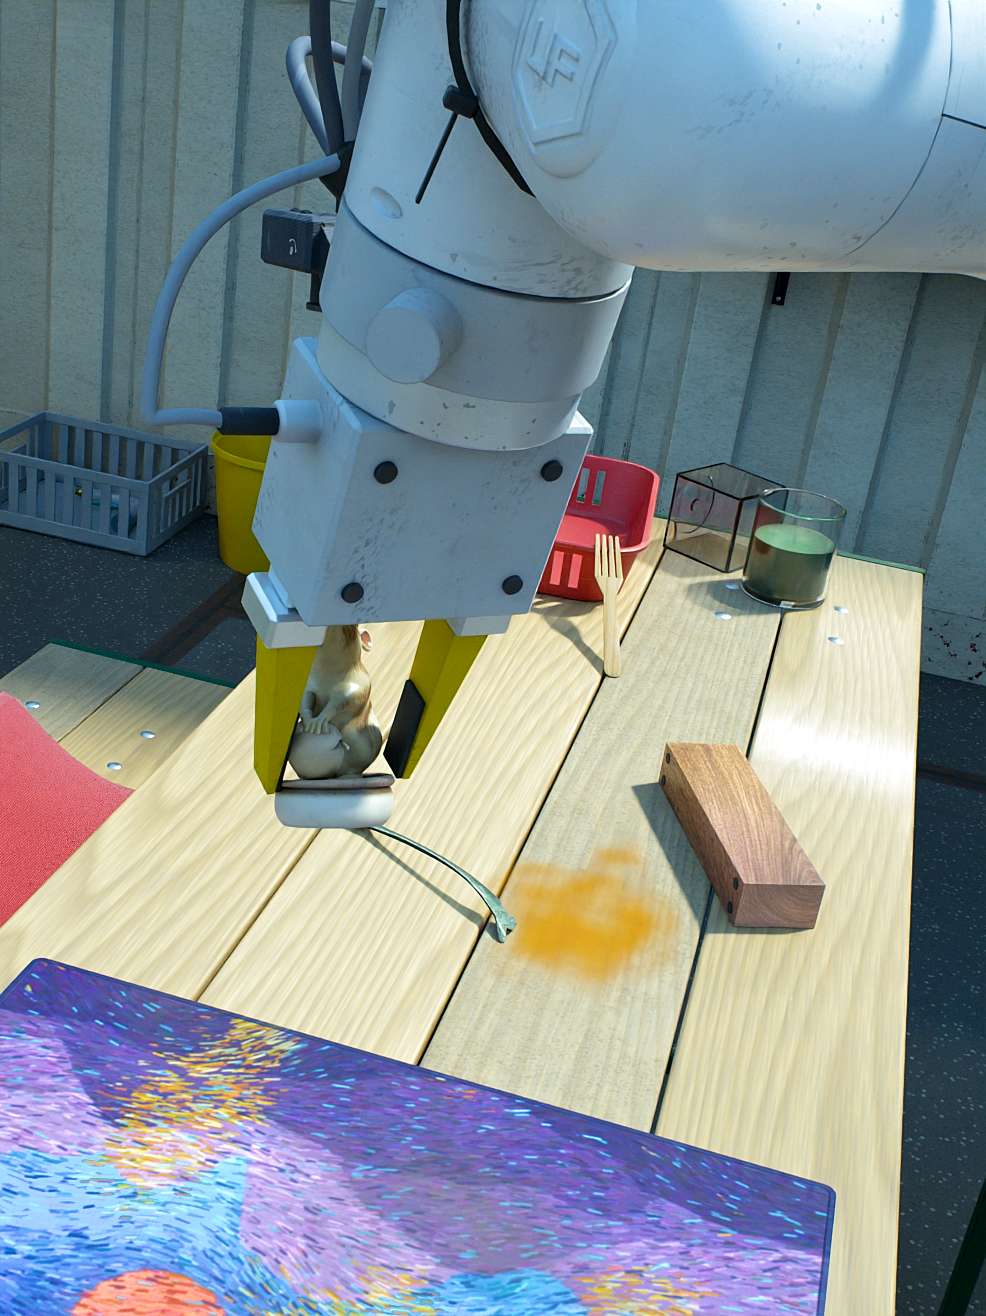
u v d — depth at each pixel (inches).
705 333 125.65
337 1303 27.11
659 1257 28.96
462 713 47.52
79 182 134.66
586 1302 27.81
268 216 19.02
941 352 122.17
